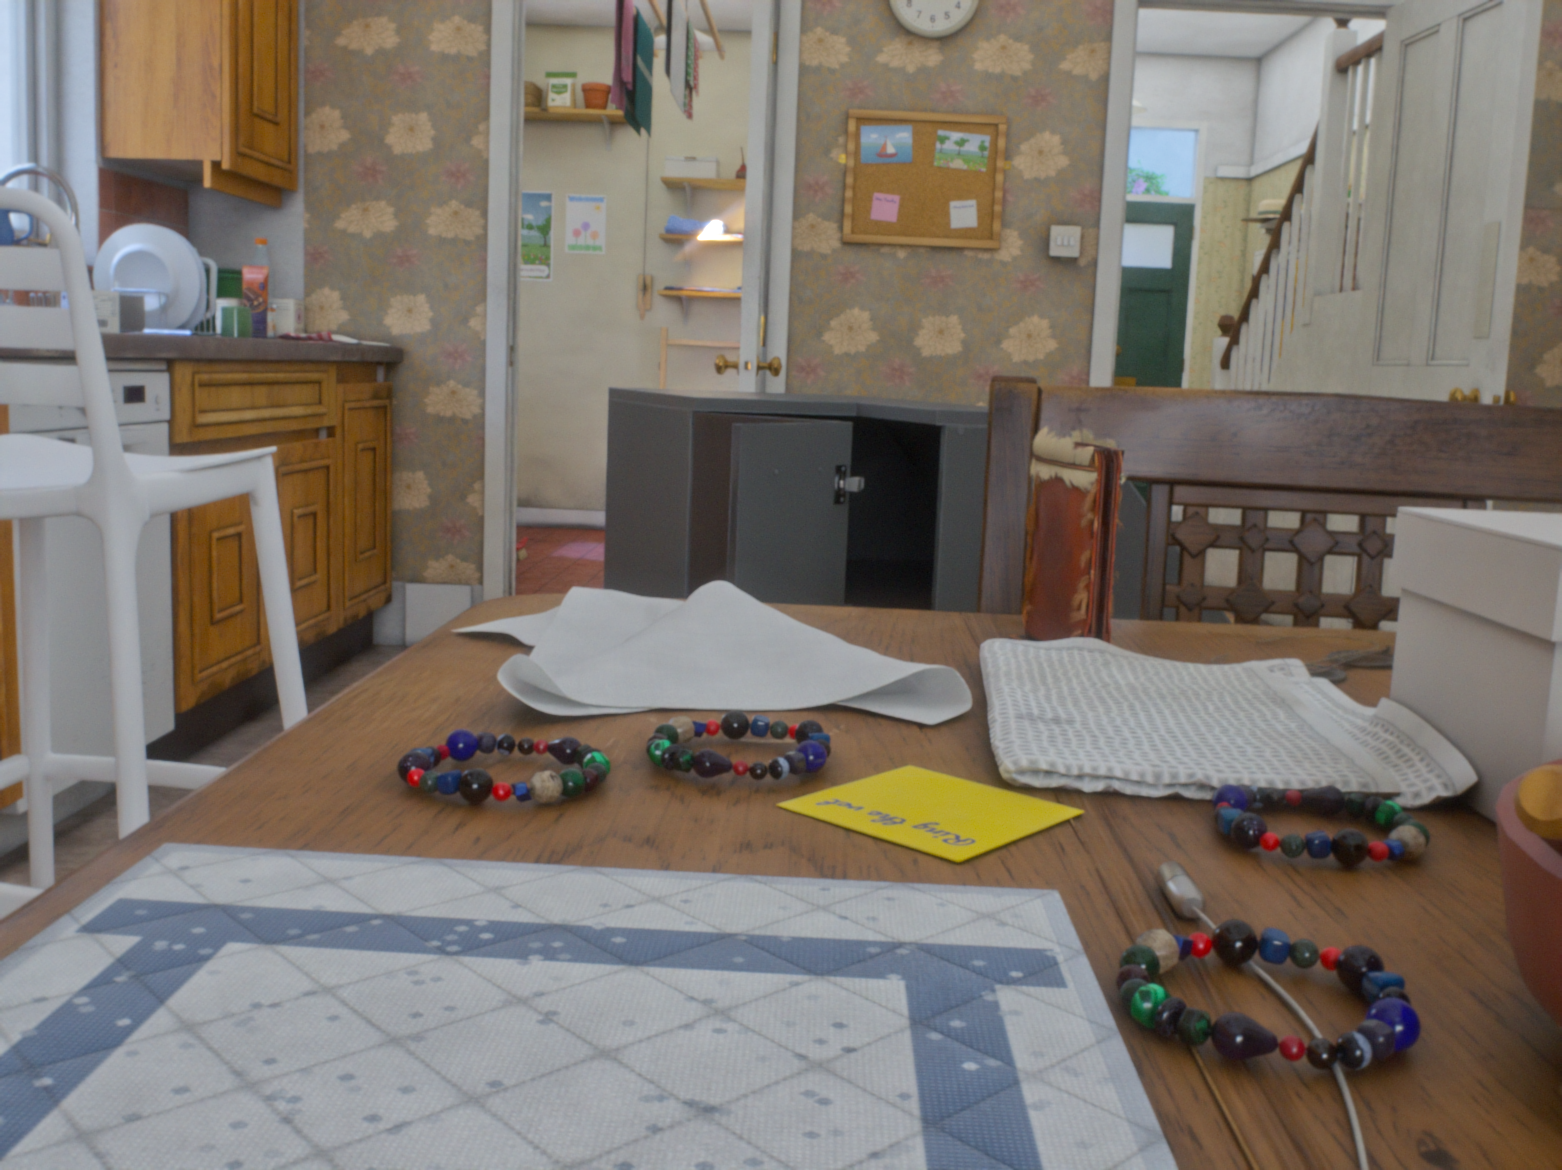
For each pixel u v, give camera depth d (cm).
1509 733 50.0
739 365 353.9
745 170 729.5
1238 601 109.0
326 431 382.1
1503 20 345.7
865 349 427.6
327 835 44.4
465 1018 31.6
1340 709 65.5
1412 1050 32.9
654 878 40.8
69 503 149.2
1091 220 420.1
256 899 37.8
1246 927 37.1
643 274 746.9
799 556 216.8
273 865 40.4
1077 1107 28.8
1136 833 48.3
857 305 425.8
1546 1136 29.1
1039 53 413.7
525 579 587.8
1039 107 415.9
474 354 431.4
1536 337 420.8
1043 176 418.7
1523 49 337.1
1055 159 417.9
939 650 78.9
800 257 424.3
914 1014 32.8
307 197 426.1
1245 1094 30.6
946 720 62.8
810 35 415.0
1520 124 339.7
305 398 361.8
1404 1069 31.9
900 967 35.4
